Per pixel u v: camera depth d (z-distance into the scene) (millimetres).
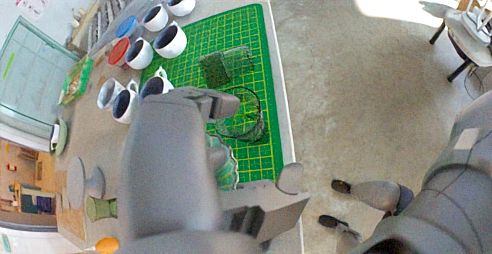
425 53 1156
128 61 520
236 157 406
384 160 1076
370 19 1354
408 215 50
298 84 1348
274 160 386
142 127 61
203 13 570
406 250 52
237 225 93
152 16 589
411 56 1185
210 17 549
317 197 1126
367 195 545
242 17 514
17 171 1901
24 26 553
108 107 486
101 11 1326
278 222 90
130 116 449
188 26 565
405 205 409
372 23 1339
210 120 157
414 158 1018
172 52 481
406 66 1180
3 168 1336
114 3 1184
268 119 411
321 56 1365
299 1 1571
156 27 567
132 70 590
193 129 74
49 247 903
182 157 61
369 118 1168
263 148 397
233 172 361
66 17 1406
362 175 1091
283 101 417
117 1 1230
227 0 562
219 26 525
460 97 987
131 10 1027
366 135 1146
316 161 1186
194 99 120
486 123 53
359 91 1229
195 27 553
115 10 1084
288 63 1412
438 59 1111
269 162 387
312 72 1347
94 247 339
